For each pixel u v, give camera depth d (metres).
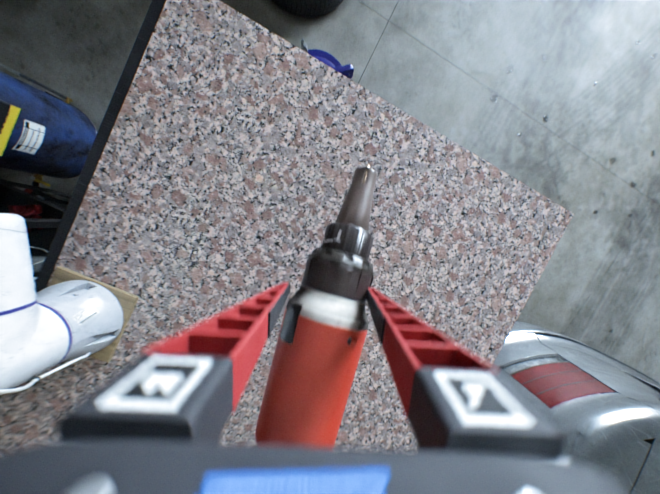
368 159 0.641
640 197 1.781
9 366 0.394
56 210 1.244
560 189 1.700
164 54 0.560
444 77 1.520
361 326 0.153
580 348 1.102
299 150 0.618
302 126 0.612
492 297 0.729
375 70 1.469
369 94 0.622
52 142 0.997
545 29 1.558
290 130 0.610
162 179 0.590
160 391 0.057
